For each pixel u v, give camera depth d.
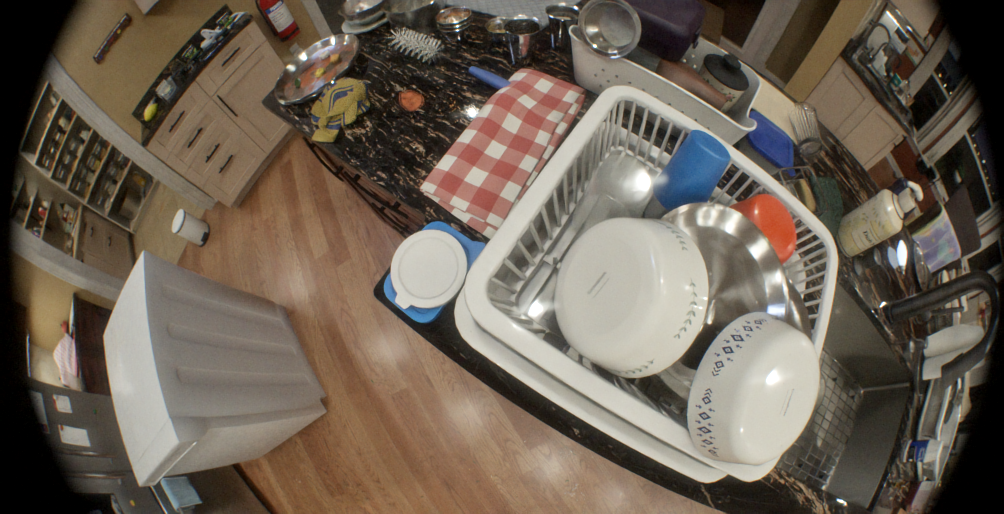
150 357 0.433
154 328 0.485
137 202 1.634
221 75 0.983
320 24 1.618
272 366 0.992
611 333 0.236
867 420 0.387
